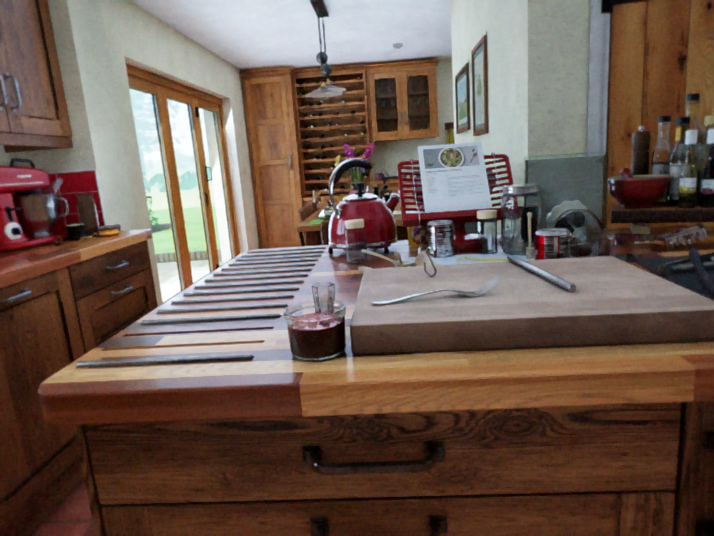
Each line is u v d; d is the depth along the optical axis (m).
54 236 2.190
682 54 2.035
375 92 6.370
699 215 1.271
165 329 0.843
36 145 2.182
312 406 0.600
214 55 5.252
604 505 0.645
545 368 0.587
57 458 1.763
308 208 4.292
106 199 2.528
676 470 0.630
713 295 0.780
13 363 1.598
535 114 2.115
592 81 2.058
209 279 1.190
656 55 2.042
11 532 1.608
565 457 0.634
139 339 0.801
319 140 6.645
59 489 1.843
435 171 1.412
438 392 0.587
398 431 0.639
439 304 0.718
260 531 0.682
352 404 0.596
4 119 1.996
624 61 2.053
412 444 0.642
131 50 3.496
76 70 2.365
